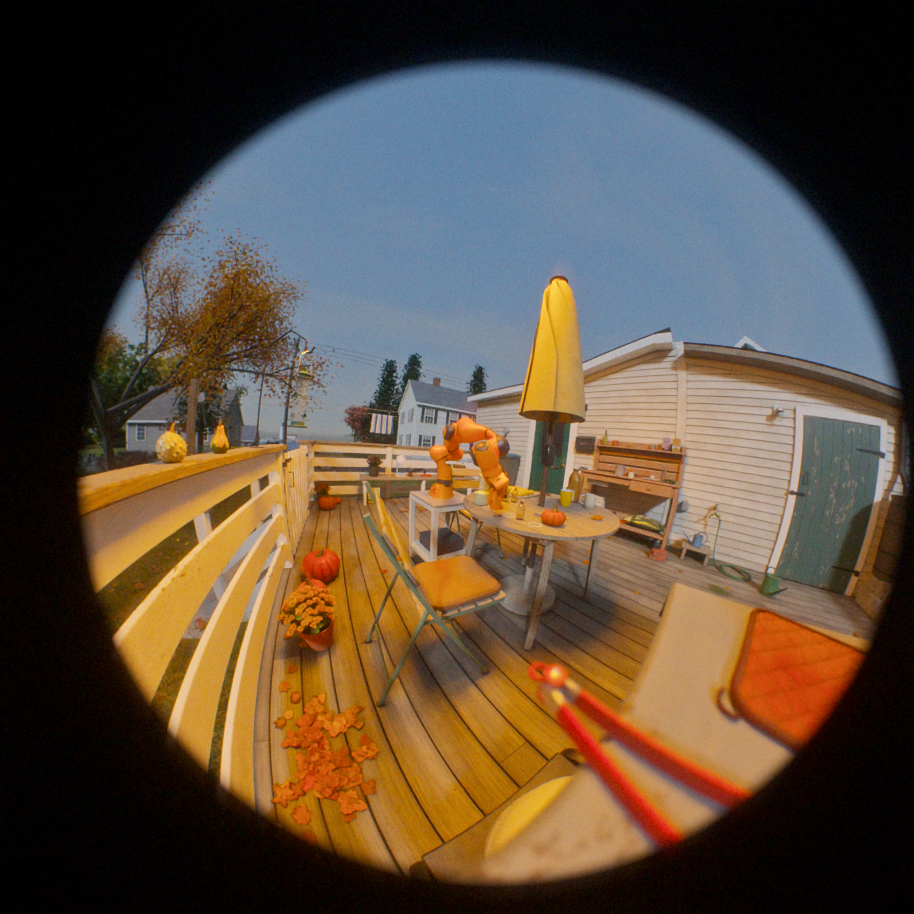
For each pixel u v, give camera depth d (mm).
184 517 237
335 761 235
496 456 864
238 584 453
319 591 734
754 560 1435
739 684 58
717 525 1875
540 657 873
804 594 731
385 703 524
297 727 287
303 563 1080
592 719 76
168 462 191
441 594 696
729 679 70
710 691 69
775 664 55
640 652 829
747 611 134
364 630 881
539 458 4275
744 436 1622
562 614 1220
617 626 1068
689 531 2164
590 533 887
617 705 547
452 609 678
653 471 2572
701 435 2070
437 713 533
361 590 1196
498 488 853
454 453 1495
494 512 1099
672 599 193
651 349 2423
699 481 2095
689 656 108
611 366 3016
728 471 1801
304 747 231
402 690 604
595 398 3311
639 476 2596
